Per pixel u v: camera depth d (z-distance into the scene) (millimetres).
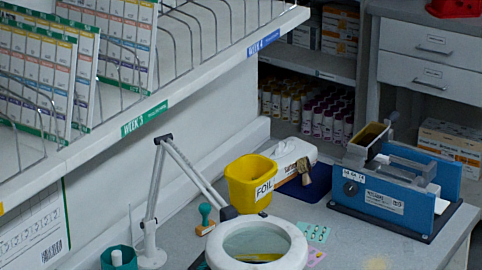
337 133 4071
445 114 4053
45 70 1412
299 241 1502
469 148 3648
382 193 2059
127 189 2030
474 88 3265
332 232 2068
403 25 3342
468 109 3977
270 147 2309
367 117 3620
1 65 1463
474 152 3643
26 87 1439
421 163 2161
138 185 2062
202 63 1691
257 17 1908
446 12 3253
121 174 1997
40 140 1439
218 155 2263
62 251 1859
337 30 3952
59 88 1400
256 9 1951
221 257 1465
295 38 4105
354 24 3890
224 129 2333
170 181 2173
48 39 1400
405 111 4172
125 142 1982
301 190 2222
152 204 1897
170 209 2120
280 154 2260
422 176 2103
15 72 1448
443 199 2163
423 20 3283
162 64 1698
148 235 1946
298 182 2256
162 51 1753
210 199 1605
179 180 2159
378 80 3494
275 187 2216
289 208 2159
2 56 1459
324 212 2142
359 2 3979
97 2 1593
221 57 1723
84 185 1896
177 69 1677
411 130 4077
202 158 2274
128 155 2002
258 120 2429
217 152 2277
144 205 2063
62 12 1643
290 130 4228
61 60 1391
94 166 1909
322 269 1945
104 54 1603
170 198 2109
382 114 4070
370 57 3509
